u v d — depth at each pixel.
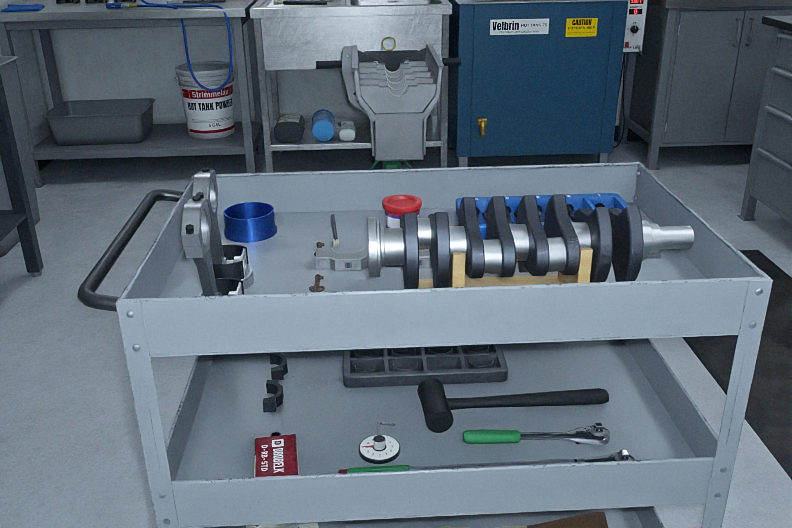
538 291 1.069
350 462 1.342
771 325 2.676
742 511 1.876
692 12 3.964
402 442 1.390
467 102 4.101
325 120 4.135
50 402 2.333
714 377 2.405
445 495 1.209
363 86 2.269
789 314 2.745
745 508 1.885
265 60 3.923
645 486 1.222
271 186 1.553
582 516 1.500
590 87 4.101
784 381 2.361
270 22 3.849
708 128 4.223
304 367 1.623
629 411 1.466
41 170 4.443
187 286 1.274
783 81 3.229
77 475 2.028
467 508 1.222
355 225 1.510
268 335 1.076
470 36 3.961
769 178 3.365
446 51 3.966
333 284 1.274
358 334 1.082
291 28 3.866
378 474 1.186
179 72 4.167
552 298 1.074
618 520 1.637
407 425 1.436
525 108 4.130
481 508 1.223
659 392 1.499
